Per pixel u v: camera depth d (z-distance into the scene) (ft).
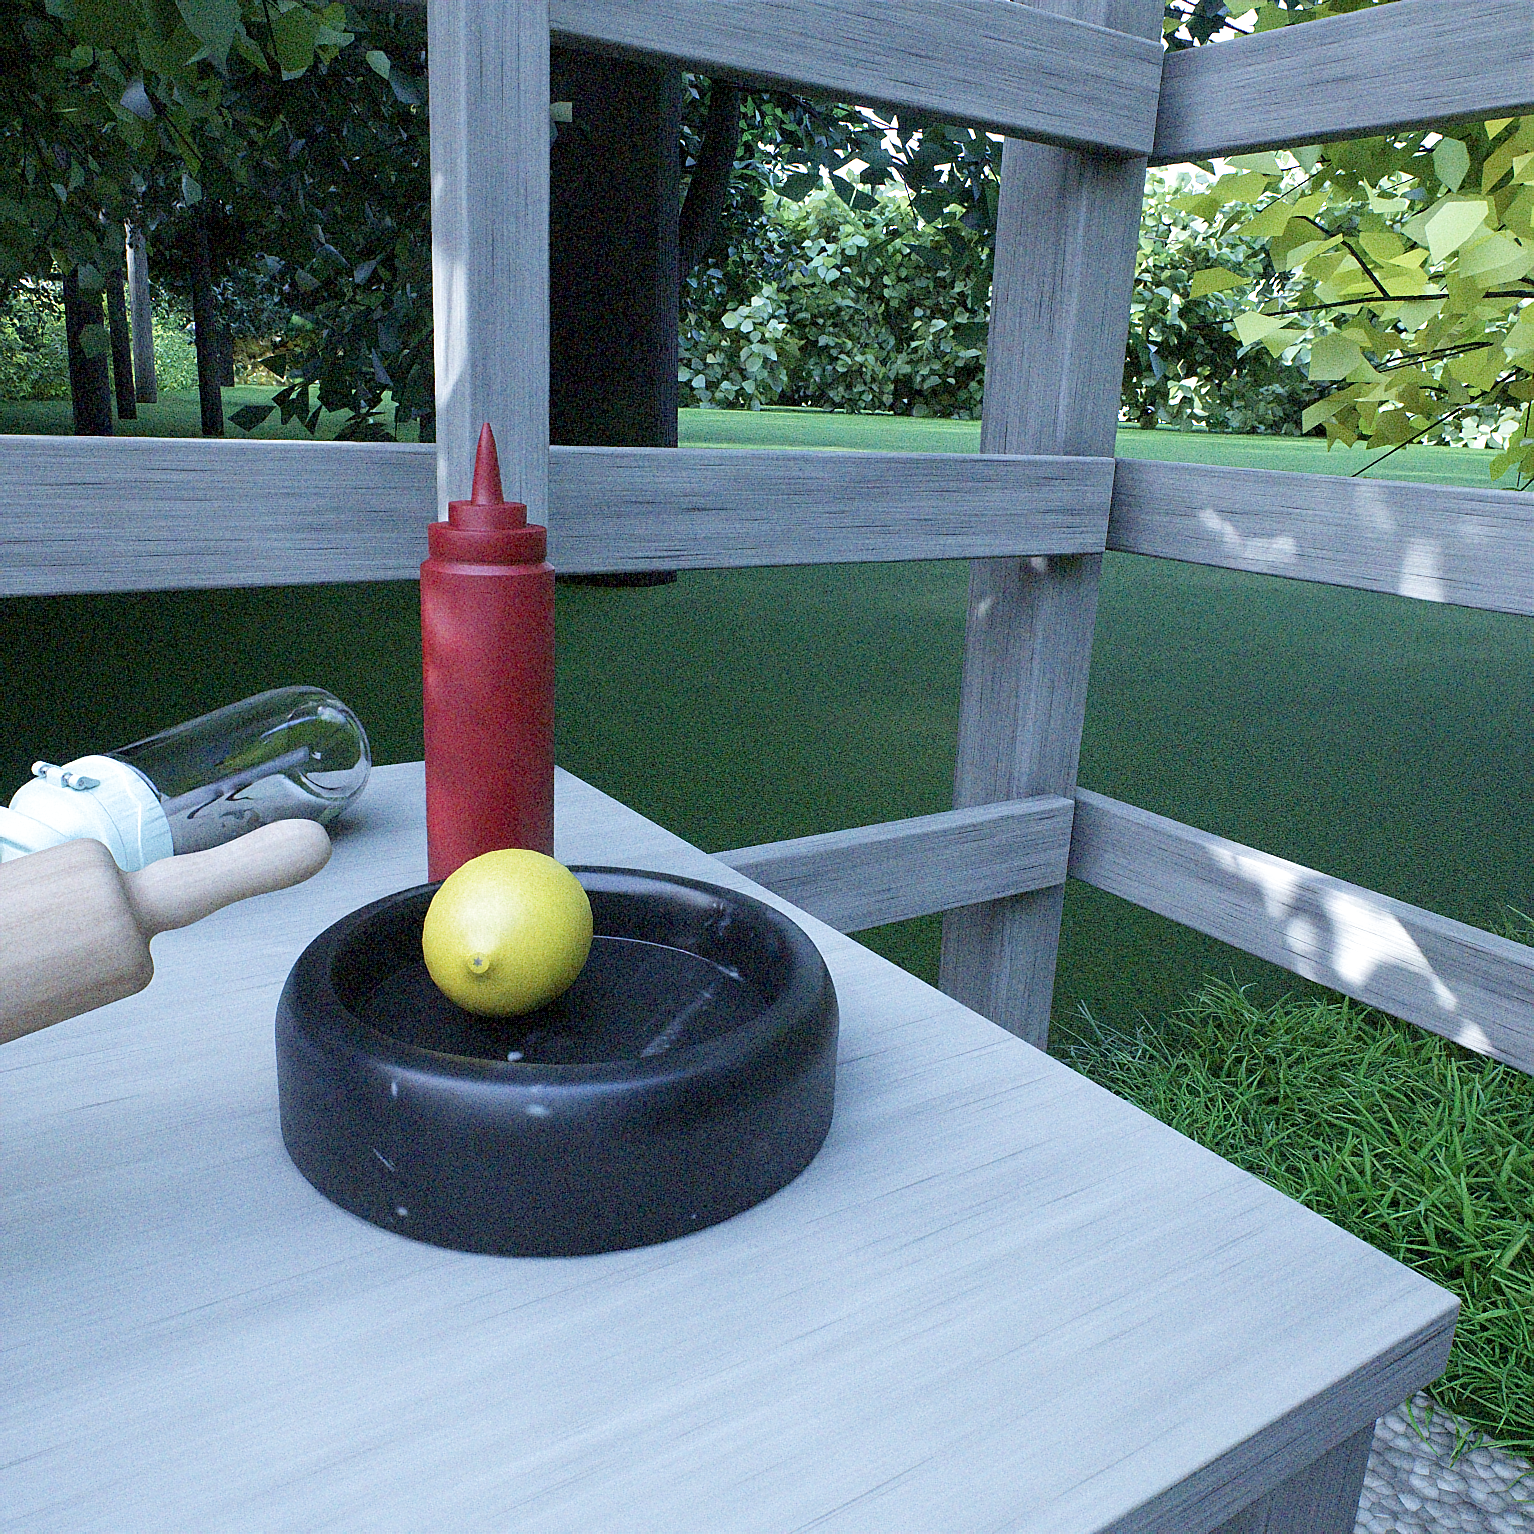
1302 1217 1.264
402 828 2.230
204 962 1.693
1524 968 3.239
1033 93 3.396
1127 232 3.847
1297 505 3.609
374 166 17.717
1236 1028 5.244
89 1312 1.061
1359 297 4.482
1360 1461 1.204
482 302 2.285
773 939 1.461
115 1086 1.393
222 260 91.367
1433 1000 3.447
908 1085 1.473
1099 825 4.349
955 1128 1.390
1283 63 3.492
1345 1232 1.244
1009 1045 1.576
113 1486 0.898
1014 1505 0.917
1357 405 6.802
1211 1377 1.048
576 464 2.952
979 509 3.660
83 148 9.692
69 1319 1.052
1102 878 4.365
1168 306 158.206
